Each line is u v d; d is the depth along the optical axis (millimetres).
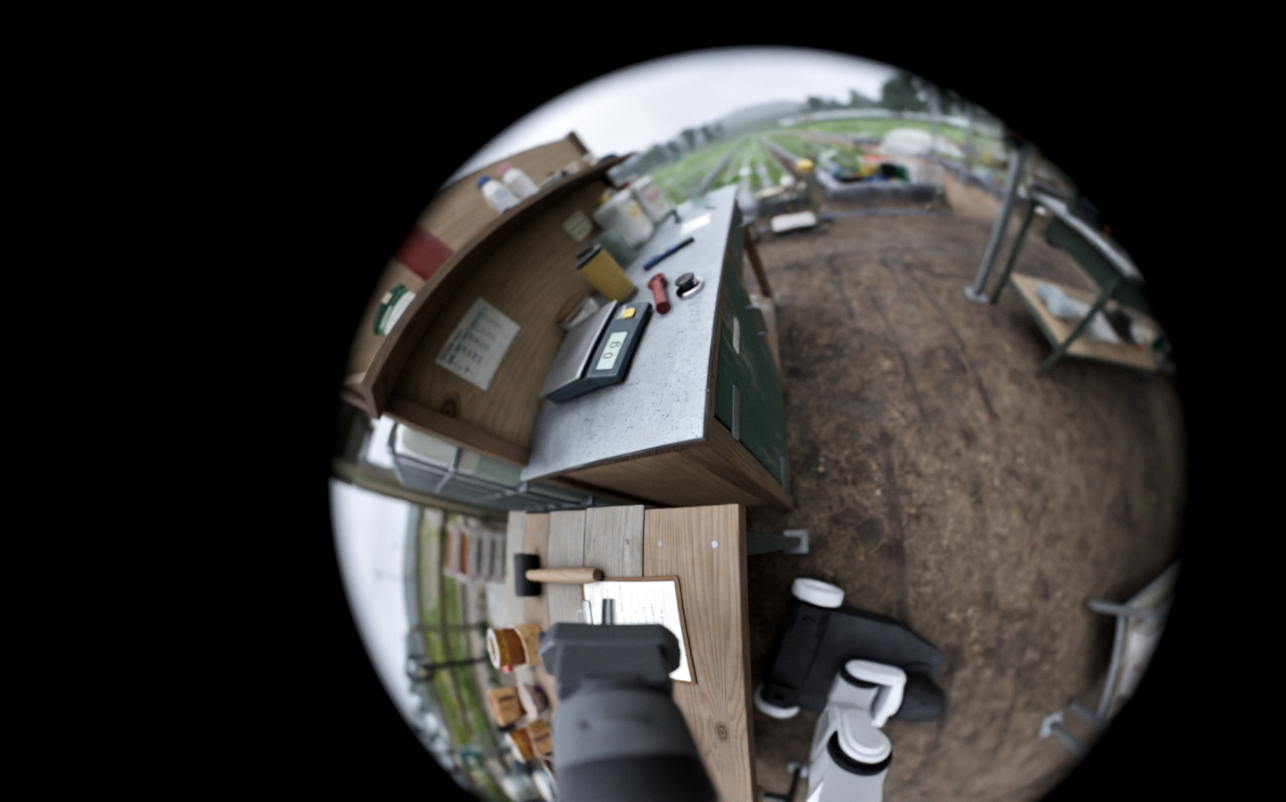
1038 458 768
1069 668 405
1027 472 780
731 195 602
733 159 3725
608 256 366
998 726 476
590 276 373
